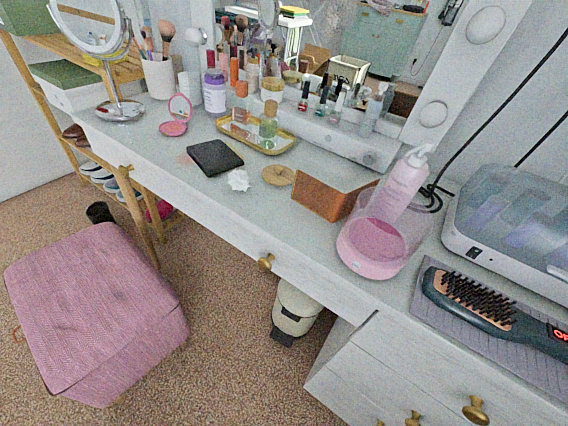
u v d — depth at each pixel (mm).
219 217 509
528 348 323
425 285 352
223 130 621
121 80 753
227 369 929
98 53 532
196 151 533
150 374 892
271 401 876
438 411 447
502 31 409
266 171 520
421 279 382
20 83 1198
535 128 489
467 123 545
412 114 546
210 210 514
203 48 762
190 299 1098
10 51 1010
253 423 829
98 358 565
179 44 878
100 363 572
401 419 546
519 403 329
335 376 620
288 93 685
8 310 987
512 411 344
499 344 323
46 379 525
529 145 508
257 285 1181
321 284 435
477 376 345
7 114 1210
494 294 348
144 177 611
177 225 1381
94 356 557
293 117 629
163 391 862
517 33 437
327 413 870
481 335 329
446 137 581
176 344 821
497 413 363
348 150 594
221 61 696
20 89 1207
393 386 488
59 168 1506
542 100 464
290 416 853
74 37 521
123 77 753
